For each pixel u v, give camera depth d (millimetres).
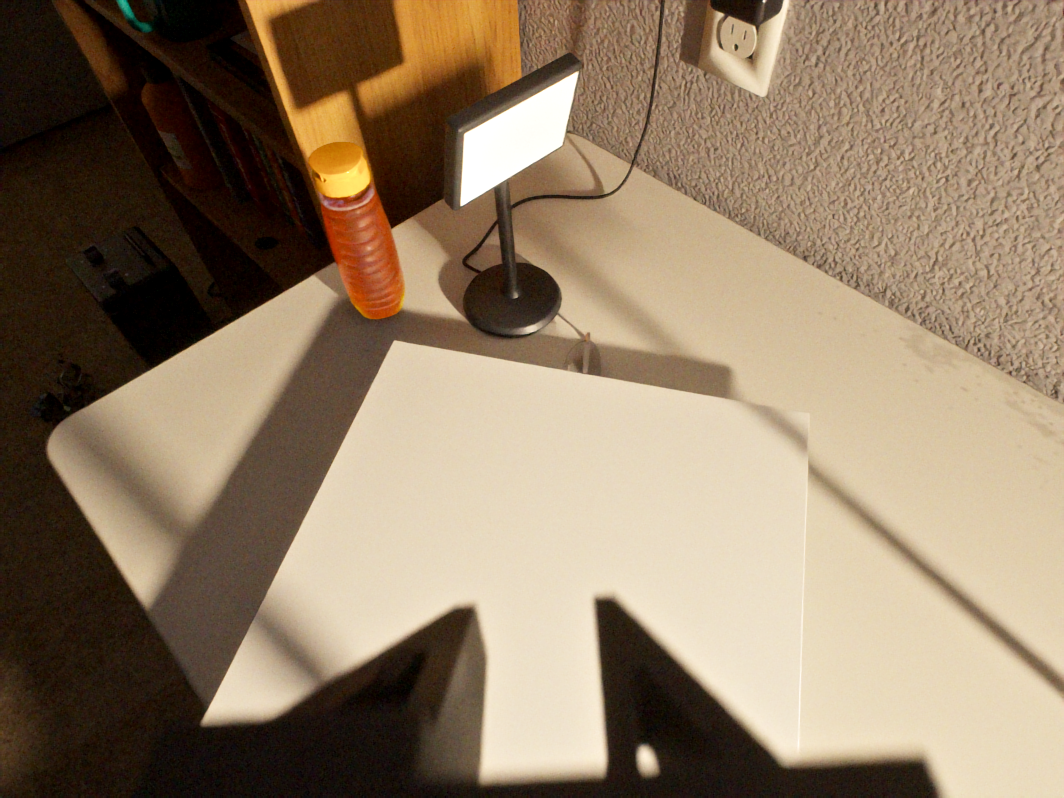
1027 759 400
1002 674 428
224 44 813
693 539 463
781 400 553
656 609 435
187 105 1132
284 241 1153
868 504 497
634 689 117
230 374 585
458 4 680
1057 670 428
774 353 582
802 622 429
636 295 626
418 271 652
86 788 1073
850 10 500
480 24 712
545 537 466
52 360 1587
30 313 1677
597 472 495
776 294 621
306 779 76
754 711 399
